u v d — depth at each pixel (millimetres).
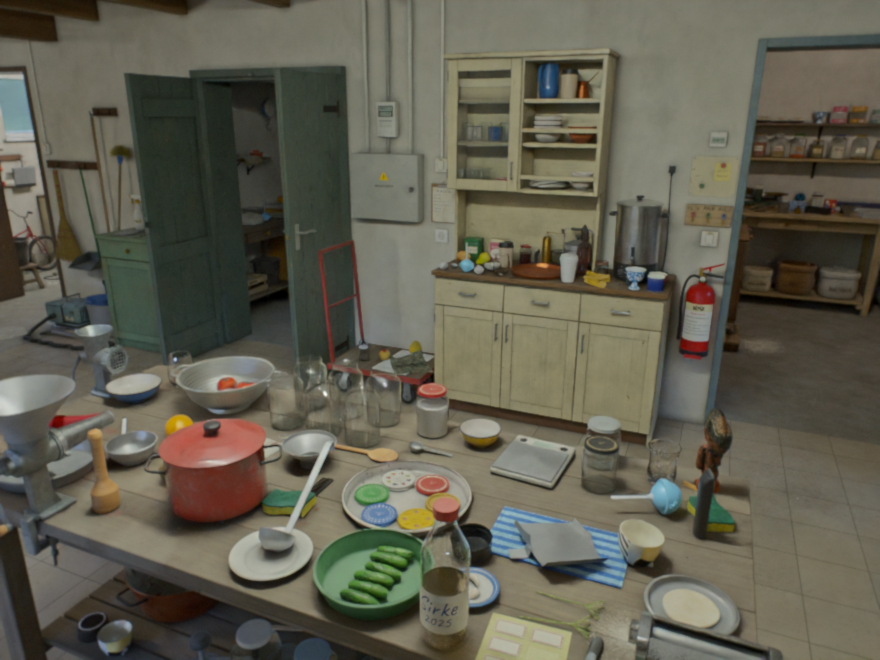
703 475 1403
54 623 1992
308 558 1333
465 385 3771
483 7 3574
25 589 1849
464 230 3951
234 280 4976
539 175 3698
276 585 1286
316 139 3861
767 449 3458
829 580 2483
